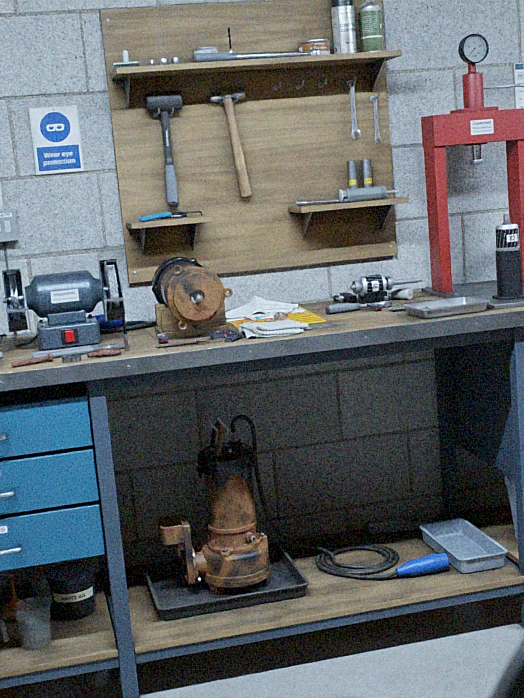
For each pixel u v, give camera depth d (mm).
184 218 2950
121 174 3032
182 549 2888
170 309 2673
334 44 3070
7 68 2937
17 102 2958
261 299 3103
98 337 2760
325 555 3129
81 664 2624
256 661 2855
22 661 2618
